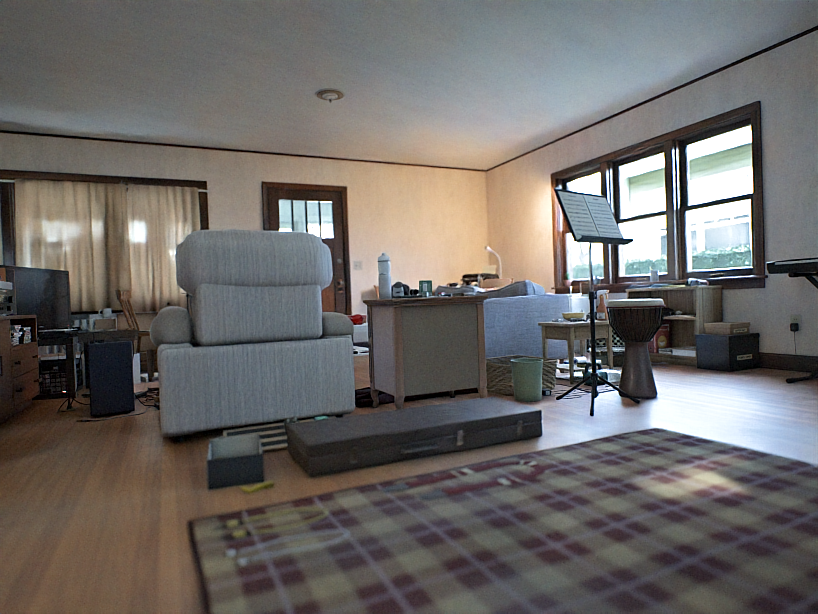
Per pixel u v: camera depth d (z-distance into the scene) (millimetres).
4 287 3155
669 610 1031
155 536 1466
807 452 1989
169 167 5777
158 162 5731
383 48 3768
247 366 2549
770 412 2642
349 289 6630
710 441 2161
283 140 5794
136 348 5361
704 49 3972
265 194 6197
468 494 1678
